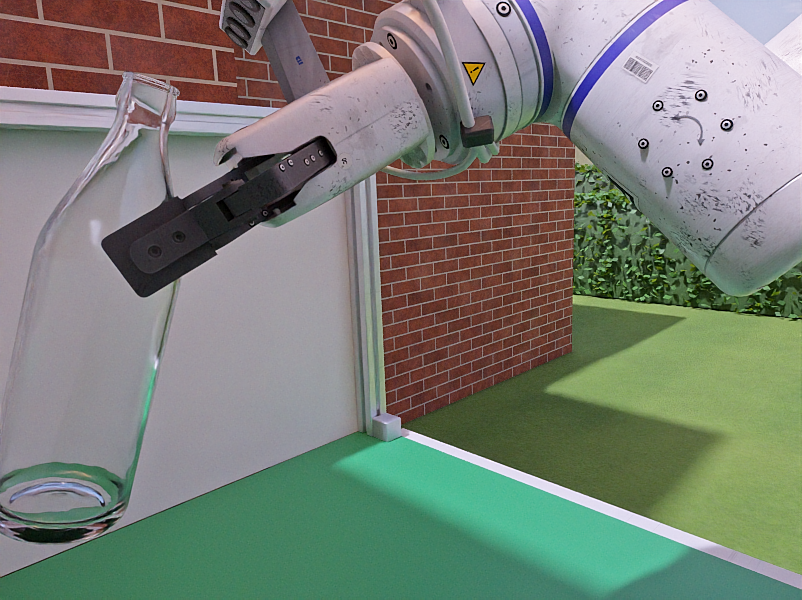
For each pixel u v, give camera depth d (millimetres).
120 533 790
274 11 280
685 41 290
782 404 3428
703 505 2404
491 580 668
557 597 637
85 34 1125
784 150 269
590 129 326
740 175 277
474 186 3581
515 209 3911
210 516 823
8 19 1038
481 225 3670
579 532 753
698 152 286
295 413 990
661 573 669
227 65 1334
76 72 1121
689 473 2668
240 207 253
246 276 898
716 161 282
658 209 316
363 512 819
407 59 312
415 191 3224
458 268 3555
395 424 1050
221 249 864
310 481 912
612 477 2658
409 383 3352
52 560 736
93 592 673
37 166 689
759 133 274
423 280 3345
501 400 3658
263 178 243
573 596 637
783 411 3326
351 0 2784
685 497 2469
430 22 298
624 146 312
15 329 690
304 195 278
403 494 863
